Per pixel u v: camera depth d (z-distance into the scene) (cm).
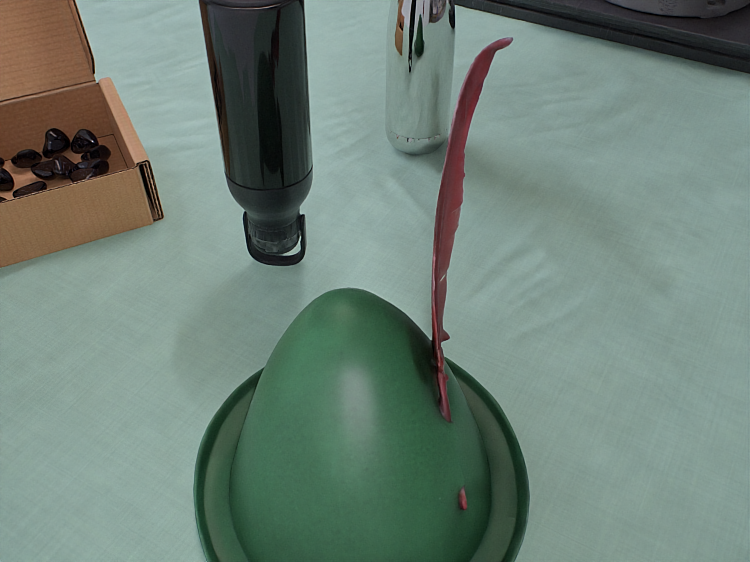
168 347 62.4
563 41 100.3
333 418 44.5
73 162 80.7
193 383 59.7
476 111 88.1
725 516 51.3
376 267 69.2
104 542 50.2
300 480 45.0
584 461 54.4
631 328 63.6
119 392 59.1
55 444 55.7
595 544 49.9
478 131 85.1
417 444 45.2
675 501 52.1
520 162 80.8
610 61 96.4
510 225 73.3
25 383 59.8
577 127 85.5
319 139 84.1
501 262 69.5
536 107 88.6
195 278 68.3
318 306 47.5
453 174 49.3
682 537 50.2
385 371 45.3
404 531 45.1
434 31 71.2
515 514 51.0
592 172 79.4
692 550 49.6
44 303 66.1
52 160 76.6
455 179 49.6
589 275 68.2
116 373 60.5
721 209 74.9
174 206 75.7
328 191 77.4
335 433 44.4
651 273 68.4
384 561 45.1
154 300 66.3
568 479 53.4
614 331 63.4
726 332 63.2
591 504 52.0
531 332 63.4
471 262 69.6
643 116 87.1
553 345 62.3
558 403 58.1
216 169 80.2
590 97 90.2
